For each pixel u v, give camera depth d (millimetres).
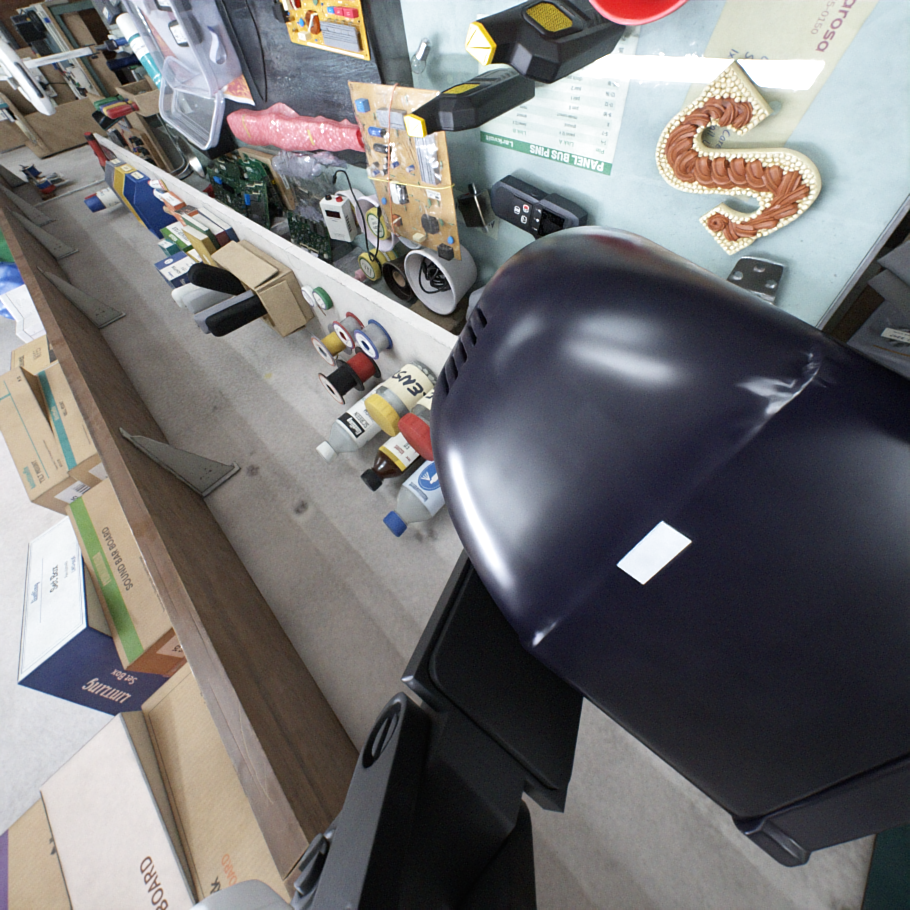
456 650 69
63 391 605
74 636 357
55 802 277
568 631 59
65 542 456
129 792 279
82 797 278
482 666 70
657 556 50
